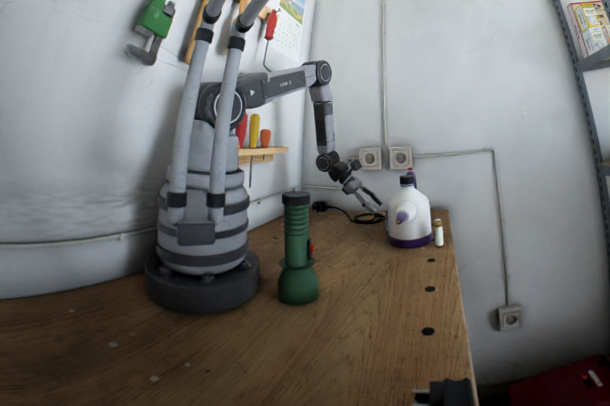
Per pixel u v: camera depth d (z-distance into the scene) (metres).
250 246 0.429
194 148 0.322
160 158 0.349
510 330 0.532
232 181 0.336
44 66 0.179
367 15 1.196
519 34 1.093
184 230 0.161
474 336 0.534
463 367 0.146
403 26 1.156
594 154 0.807
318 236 0.544
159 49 0.402
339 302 0.276
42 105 0.165
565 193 0.765
